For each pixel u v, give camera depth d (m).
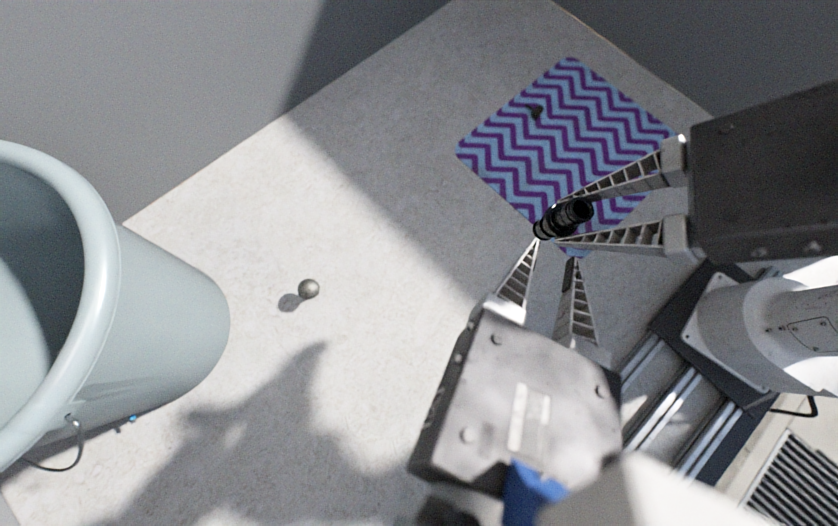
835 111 0.157
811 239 0.158
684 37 0.570
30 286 0.405
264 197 0.552
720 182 0.182
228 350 0.484
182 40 0.404
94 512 0.425
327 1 0.496
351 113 0.602
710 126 0.194
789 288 0.424
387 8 0.583
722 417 0.456
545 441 0.141
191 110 0.476
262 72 0.508
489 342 0.163
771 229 0.160
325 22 0.520
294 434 0.456
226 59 0.457
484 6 0.682
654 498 0.062
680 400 0.461
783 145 0.167
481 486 0.126
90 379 0.260
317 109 0.603
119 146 0.444
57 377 0.219
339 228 0.540
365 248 0.532
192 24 0.399
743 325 0.412
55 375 0.219
